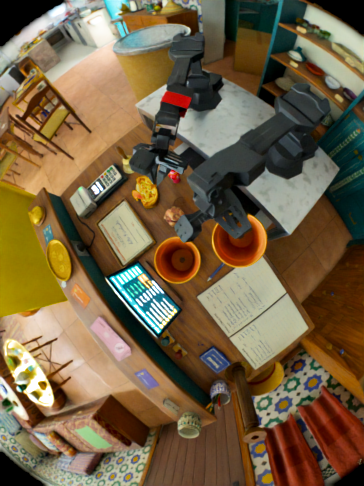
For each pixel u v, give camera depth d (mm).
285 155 563
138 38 644
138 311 518
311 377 890
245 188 656
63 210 704
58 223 594
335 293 984
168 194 695
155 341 668
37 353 1537
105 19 1181
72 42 2072
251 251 502
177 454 847
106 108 1619
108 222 697
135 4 645
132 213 689
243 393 466
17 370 1041
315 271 1337
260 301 631
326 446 316
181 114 359
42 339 1532
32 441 979
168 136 347
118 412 1285
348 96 581
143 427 1319
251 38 987
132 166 343
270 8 787
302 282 1344
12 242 686
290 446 465
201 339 654
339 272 1116
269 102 1335
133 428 1221
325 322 848
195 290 667
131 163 341
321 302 1041
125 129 1566
